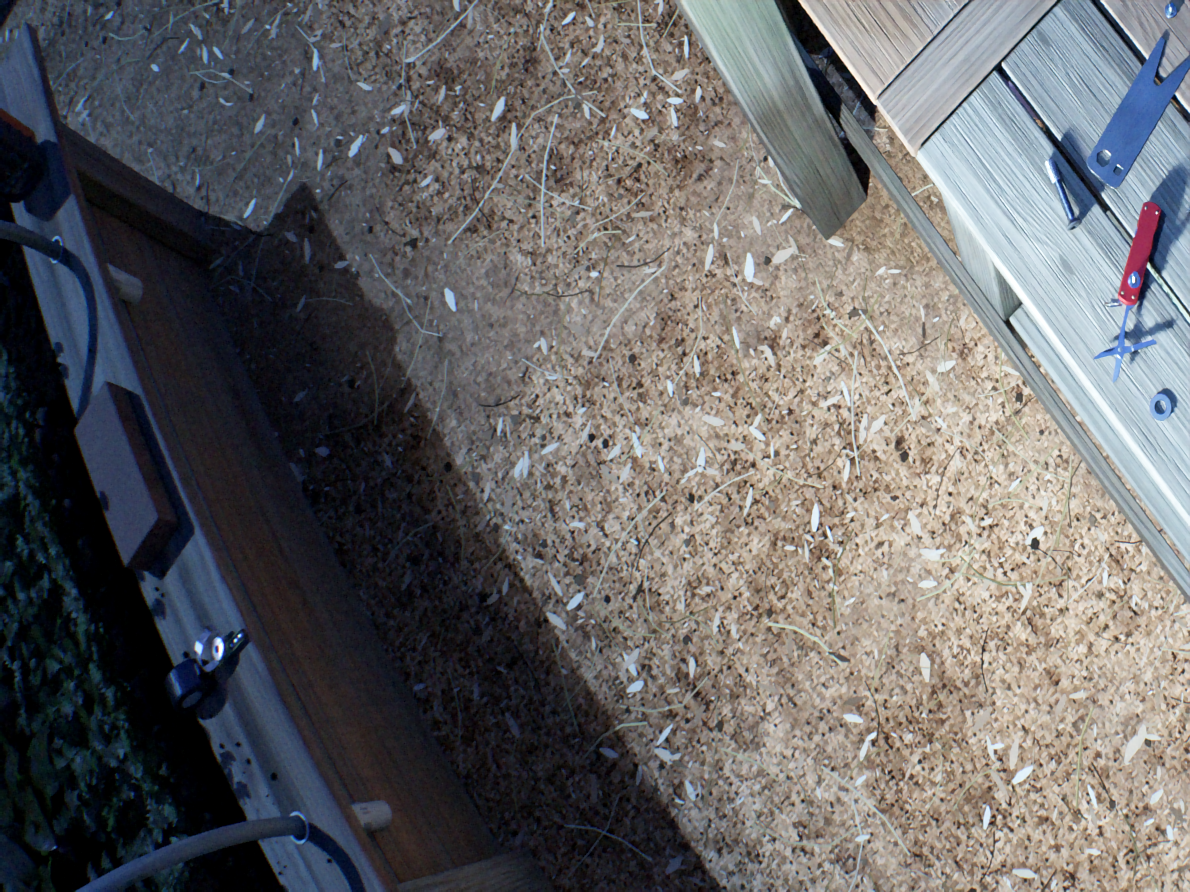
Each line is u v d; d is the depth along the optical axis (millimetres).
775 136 1720
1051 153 1259
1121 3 1286
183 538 1470
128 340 1536
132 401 1504
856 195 2096
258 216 2164
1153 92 1266
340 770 1636
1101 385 1218
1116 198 1250
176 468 1493
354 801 1624
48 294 1535
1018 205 1251
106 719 1346
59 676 1394
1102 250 1241
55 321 1527
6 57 1610
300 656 1723
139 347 1737
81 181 1743
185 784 1491
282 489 1993
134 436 1461
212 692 1433
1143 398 1216
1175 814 1962
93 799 1340
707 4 1372
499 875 1808
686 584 2037
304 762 1418
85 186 1758
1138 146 1257
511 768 1984
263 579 1747
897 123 1268
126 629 1542
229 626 1449
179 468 1502
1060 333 1228
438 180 2167
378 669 1949
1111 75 1273
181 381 1828
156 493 1445
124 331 1536
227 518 1741
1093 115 1266
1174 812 1963
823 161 1901
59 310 1530
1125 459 1776
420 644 2021
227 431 1908
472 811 1951
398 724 1898
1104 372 1221
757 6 1458
